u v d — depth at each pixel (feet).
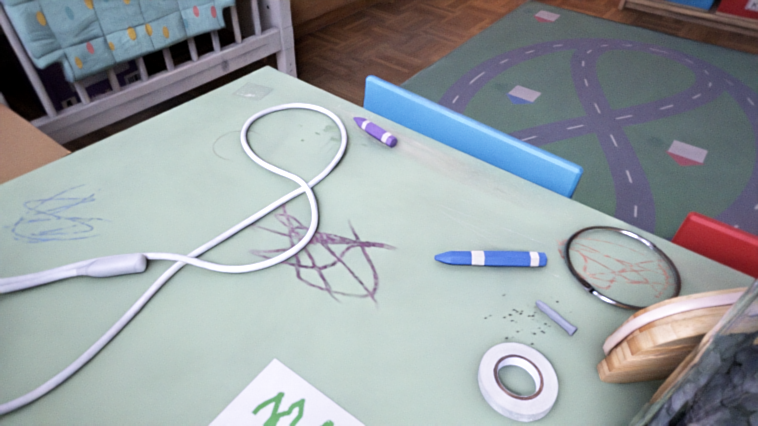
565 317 1.135
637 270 1.250
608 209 3.878
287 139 1.623
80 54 3.162
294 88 1.874
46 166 1.473
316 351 1.047
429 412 0.958
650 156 4.427
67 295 1.134
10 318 1.086
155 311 1.109
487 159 1.627
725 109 5.072
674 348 0.796
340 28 6.344
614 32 6.434
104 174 1.456
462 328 1.102
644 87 5.377
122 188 1.413
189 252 1.242
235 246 1.262
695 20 6.783
